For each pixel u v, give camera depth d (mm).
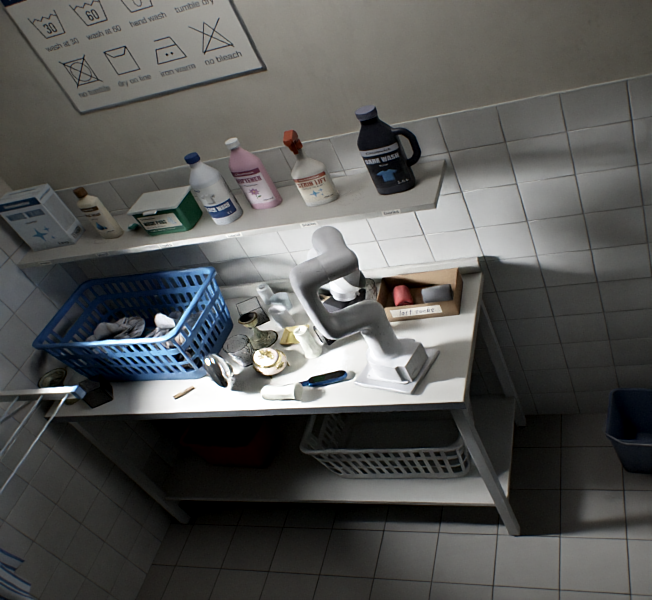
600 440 2666
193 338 2244
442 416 2711
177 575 2818
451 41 1768
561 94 1807
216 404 2201
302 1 1768
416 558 2537
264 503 2957
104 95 2100
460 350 2035
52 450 2510
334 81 1917
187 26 1877
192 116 2099
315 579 2603
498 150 1968
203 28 1872
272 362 2176
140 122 2155
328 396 2066
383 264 2391
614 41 1687
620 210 2036
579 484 2554
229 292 2611
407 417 2761
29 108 2201
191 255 2552
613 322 2378
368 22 1774
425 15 1732
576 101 1813
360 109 1824
